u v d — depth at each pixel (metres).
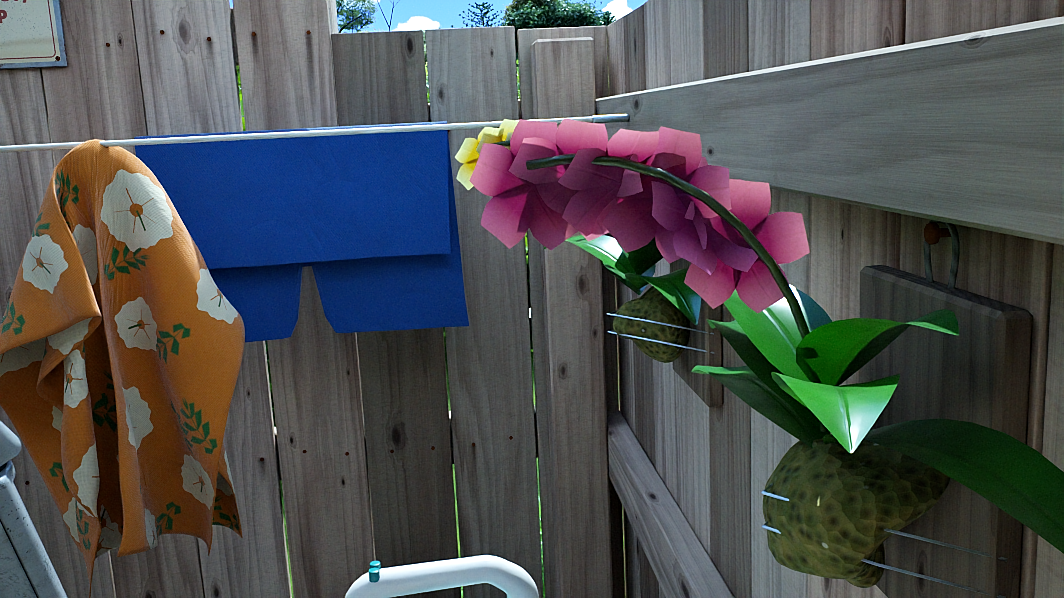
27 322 1.062
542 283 1.504
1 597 0.605
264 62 1.433
